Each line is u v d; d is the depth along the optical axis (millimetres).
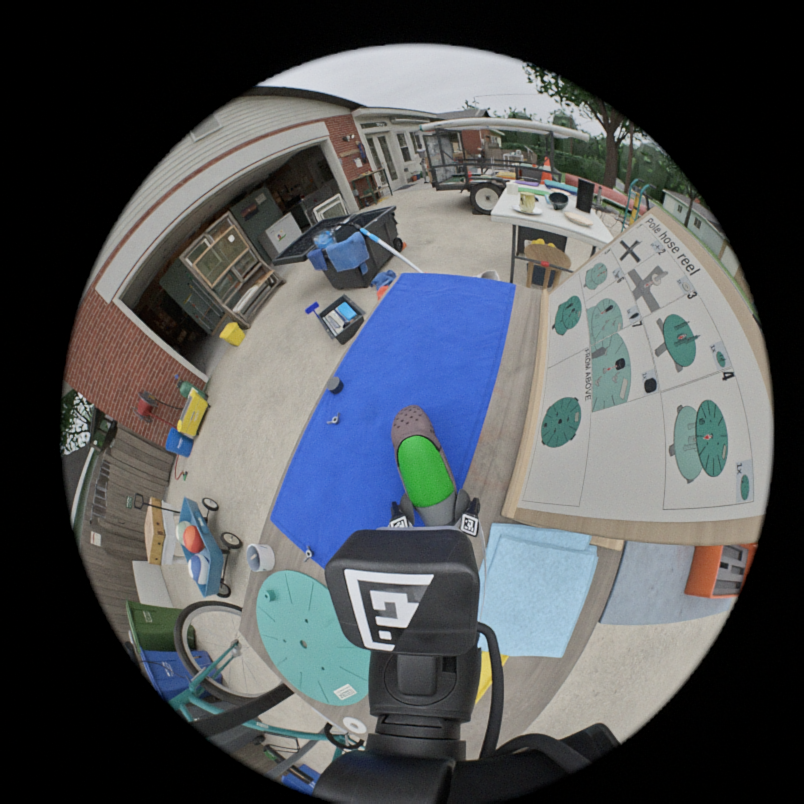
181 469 1761
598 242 486
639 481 111
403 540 71
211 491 1422
